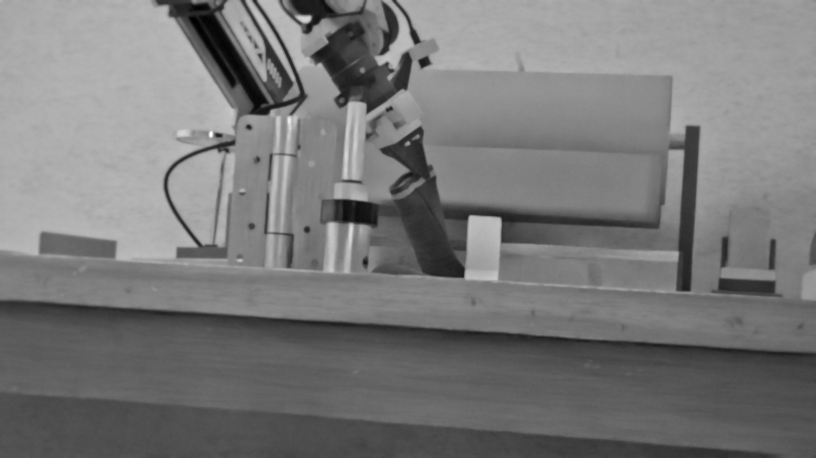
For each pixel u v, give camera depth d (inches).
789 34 66.34
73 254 41.70
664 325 35.56
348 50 53.12
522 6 69.07
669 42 67.48
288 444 70.24
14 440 73.30
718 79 66.90
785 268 65.76
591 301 35.97
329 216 38.49
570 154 59.49
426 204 54.97
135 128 72.91
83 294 38.87
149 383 40.03
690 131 61.00
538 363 37.78
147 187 72.58
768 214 59.91
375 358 38.71
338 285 37.38
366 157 61.32
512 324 36.36
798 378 36.37
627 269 67.27
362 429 69.50
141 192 72.64
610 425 37.29
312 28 53.05
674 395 36.99
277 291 37.72
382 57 70.39
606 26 68.15
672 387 37.01
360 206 38.41
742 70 66.70
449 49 69.70
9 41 74.68
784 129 66.14
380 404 38.61
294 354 39.20
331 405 38.89
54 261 39.10
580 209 59.31
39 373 40.75
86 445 72.46
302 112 50.22
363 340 38.81
